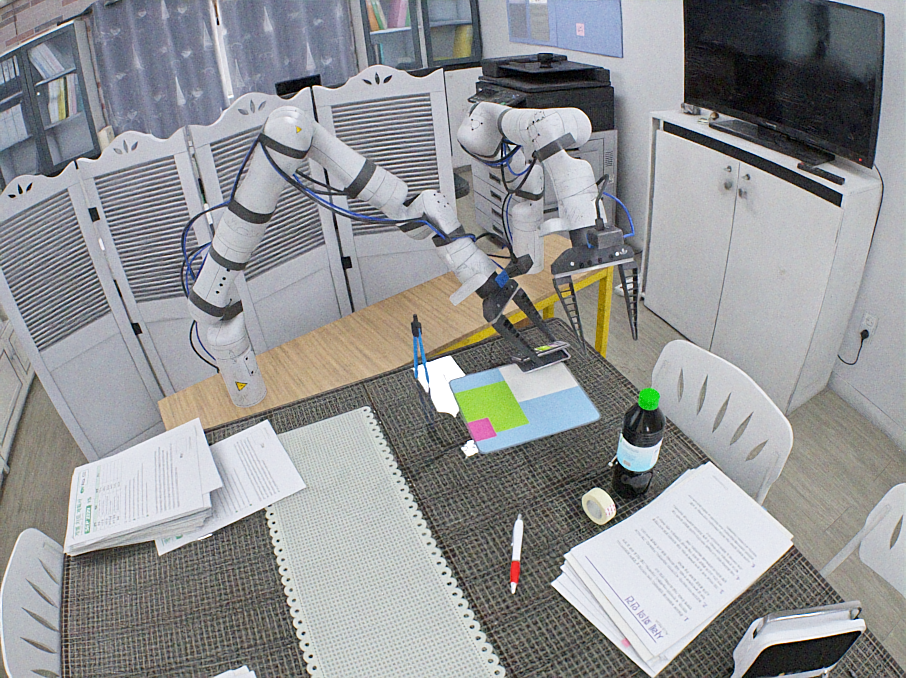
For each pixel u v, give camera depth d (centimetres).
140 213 147.2
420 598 70.9
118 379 171.5
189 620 68.1
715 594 62.1
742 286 185.3
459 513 83.3
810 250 148.1
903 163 125.9
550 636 63.7
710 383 99.8
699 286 209.8
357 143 166.8
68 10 276.6
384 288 197.0
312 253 179.6
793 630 44.9
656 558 69.3
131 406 178.5
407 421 102.1
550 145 81.5
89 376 162.6
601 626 62.9
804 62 136.7
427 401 106.2
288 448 98.4
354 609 70.0
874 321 157.7
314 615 69.3
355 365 135.3
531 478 87.6
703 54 176.6
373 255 189.4
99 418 169.9
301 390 129.1
